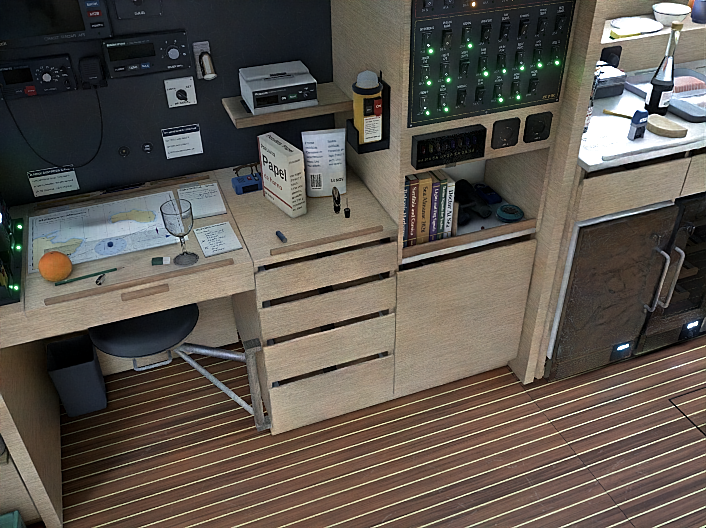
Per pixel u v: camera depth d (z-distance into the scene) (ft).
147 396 8.029
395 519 6.646
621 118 7.099
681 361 8.386
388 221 6.360
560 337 7.492
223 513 6.727
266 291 6.159
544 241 6.991
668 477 7.001
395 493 6.888
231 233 6.195
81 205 6.681
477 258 6.911
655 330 8.102
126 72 6.280
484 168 7.704
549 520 6.614
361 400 7.483
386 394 7.582
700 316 8.292
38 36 5.863
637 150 6.390
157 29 6.259
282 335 6.526
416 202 6.418
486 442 7.403
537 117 6.145
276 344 6.585
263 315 6.302
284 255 5.960
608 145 6.572
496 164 7.444
